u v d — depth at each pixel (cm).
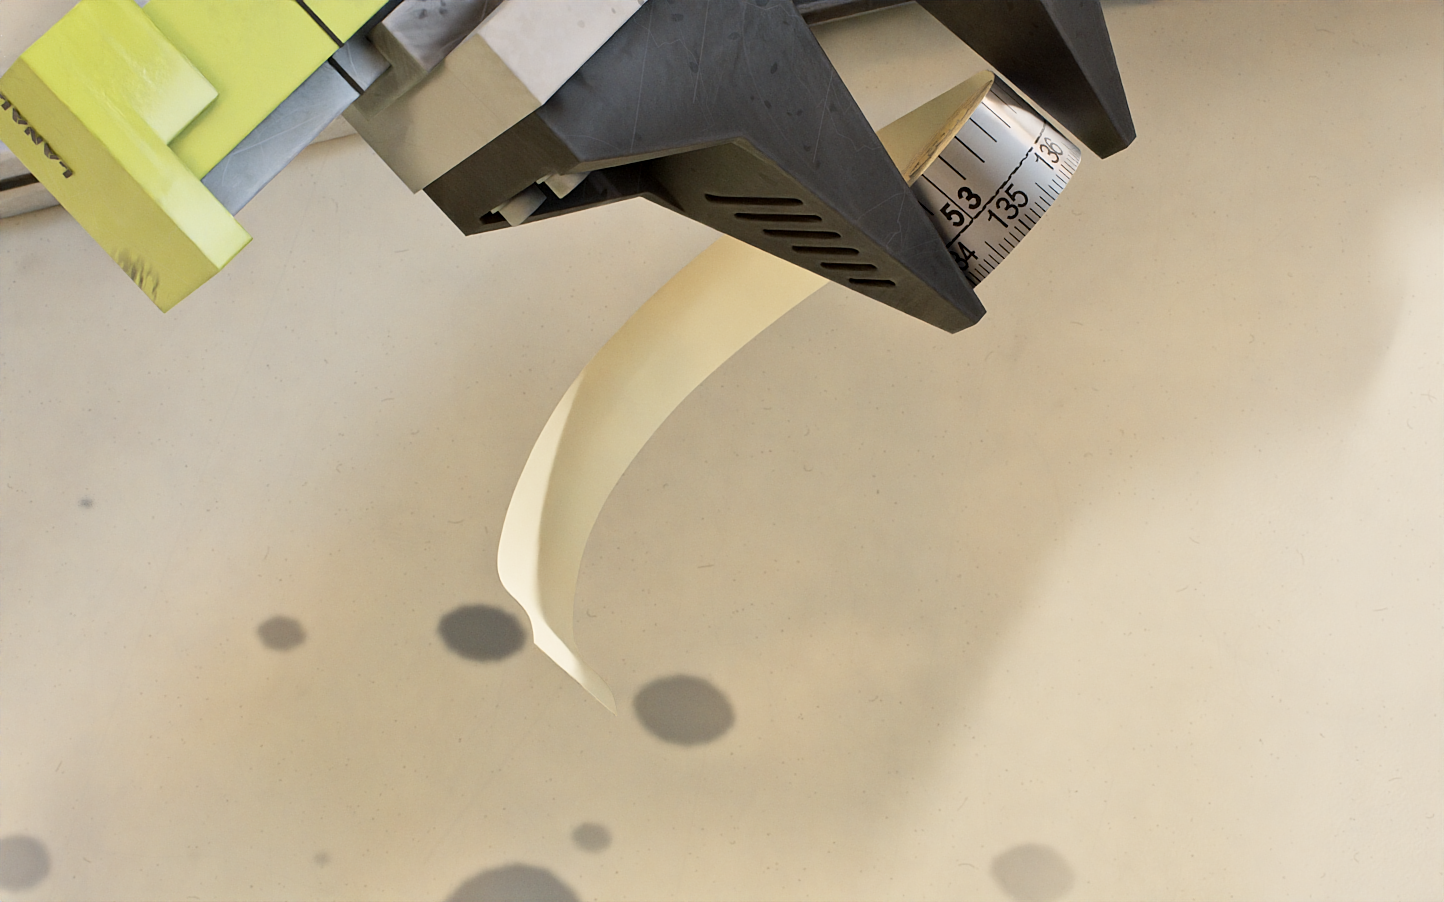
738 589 57.7
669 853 55.1
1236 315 60.7
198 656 57.1
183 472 59.0
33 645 57.2
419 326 60.6
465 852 55.1
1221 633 57.2
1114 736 56.2
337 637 57.3
